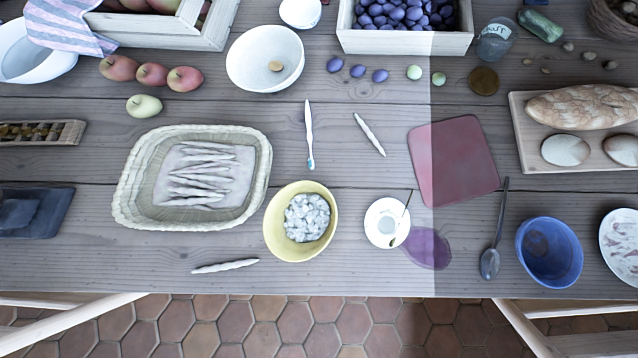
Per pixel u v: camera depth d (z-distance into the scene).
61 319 0.507
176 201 0.551
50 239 0.553
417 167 0.610
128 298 0.629
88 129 0.638
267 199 0.586
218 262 0.541
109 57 0.643
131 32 0.653
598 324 1.121
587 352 0.434
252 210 0.533
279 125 0.647
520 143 0.616
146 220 0.545
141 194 0.579
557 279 0.492
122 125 0.642
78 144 0.624
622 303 0.591
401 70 0.706
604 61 0.723
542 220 0.544
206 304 1.132
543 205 0.588
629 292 0.530
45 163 0.608
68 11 0.576
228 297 1.145
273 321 1.117
